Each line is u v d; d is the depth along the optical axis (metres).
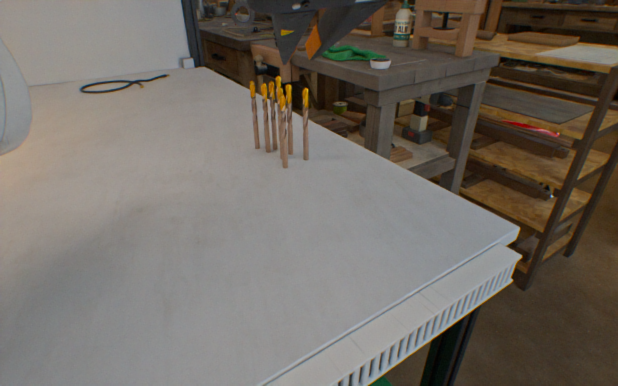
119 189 0.572
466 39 1.092
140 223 0.491
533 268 1.339
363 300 0.368
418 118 1.400
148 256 0.431
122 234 0.470
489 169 1.526
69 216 0.507
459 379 1.097
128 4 1.204
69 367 0.308
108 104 0.974
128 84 1.123
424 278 0.394
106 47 1.222
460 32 1.097
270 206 0.524
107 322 0.348
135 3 1.214
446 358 0.596
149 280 0.397
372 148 1.071
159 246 0.447
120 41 1.237
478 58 1.115
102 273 0.407
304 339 0.329
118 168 0.637
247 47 1.529
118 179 0.601
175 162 0.655
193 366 0.307
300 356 0.314
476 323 1.274
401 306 0.365
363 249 0.438
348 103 1.760
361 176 0.600
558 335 1.228
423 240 0.451
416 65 1.024
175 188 0.573
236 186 0.576
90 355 0.317
